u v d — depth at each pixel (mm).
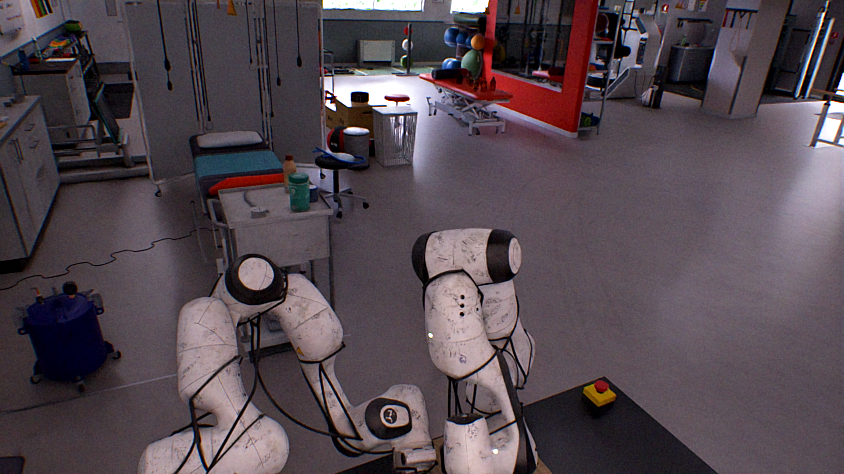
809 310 3539
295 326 1077
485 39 9077
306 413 2491
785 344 3167
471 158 6355
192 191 4979
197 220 3985
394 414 1083
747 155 7158
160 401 2508
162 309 3203
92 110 7186
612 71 14206
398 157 6198
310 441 2339
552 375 2824
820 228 4891
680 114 9509
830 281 3934
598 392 1554
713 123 8959
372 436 1057
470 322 927
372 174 5655
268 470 919
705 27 12757
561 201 5192
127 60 10577
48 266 3595
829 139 8378
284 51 4929
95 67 9408
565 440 1452
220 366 951
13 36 5697
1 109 3942
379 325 3167
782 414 2614
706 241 4494
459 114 7628
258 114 5175
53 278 3457
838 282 3925
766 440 2452
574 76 7246
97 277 3498
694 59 12759
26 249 3476
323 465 2225
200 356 944
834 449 2410
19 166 3597
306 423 2434
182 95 4730
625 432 1488
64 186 4953
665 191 5618
